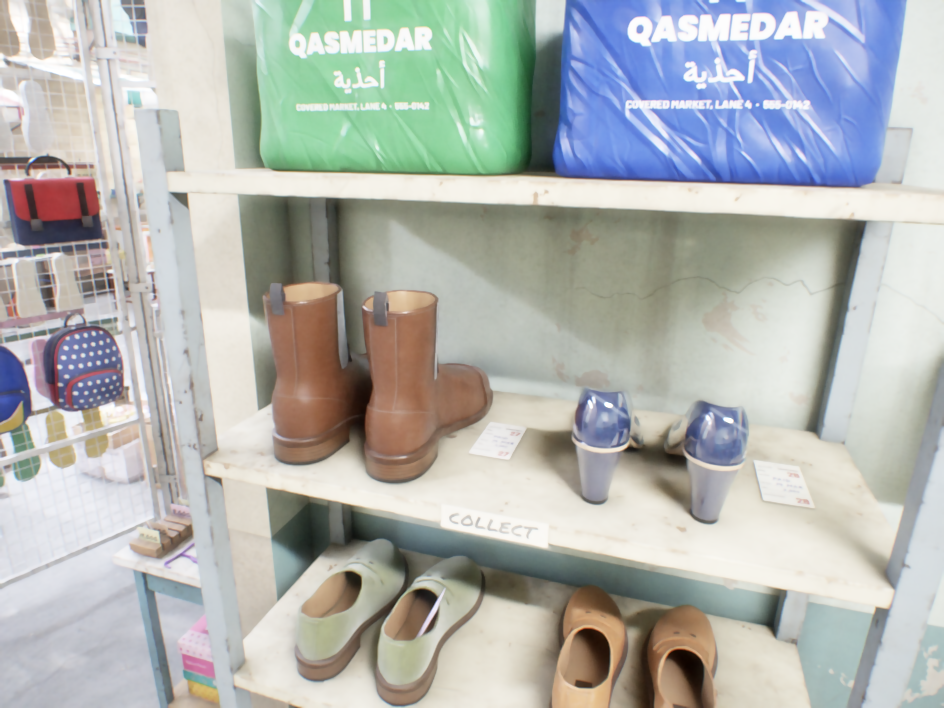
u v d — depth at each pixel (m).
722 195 0.461
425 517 0.634
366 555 0.949
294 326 0.653
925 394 0.762
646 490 0.659
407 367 0.636
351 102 0.608
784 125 0.500
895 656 0.520
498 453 0.733
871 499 0.646
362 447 0.746
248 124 0.852
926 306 0.734
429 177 0.540
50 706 2.007
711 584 0.928
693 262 0.803
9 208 2.127
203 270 0.903
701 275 0.804
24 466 2.404
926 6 0.651
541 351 0.904
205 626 1.784
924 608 0.501
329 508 1.070
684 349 0.839
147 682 2.115
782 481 0.677
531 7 0.648
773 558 0.547
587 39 0.532
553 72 0.788
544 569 1.013
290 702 0.787
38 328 6.351
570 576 1.001
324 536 1.141
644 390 0.873
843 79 0.479
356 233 0.941
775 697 0.785
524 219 0.855
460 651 0.856
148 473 2.770
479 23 0.559
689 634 0.788
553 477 0.683
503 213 0.862
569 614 0.854
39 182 2.137
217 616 0.779
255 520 1.018
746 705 0.773
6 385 2.136
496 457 0.723
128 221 2.471
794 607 0.860
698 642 0.775
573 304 0.869
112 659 2.208
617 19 0.515
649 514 0.614
